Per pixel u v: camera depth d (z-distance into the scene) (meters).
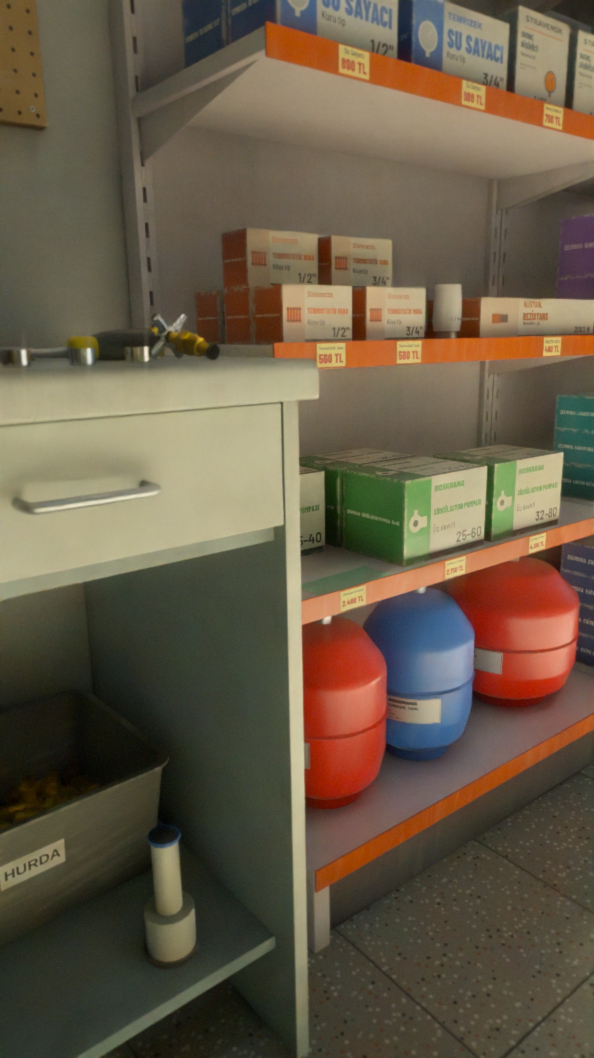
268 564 0.809
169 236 1.201
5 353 0.607
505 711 1.524
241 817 0.956
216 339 1.101
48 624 1.236
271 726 0.861
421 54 1.030
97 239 1.165
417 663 1.264
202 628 0.951
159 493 0.643
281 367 0.696
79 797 0.939
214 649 0.936
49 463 0.607
